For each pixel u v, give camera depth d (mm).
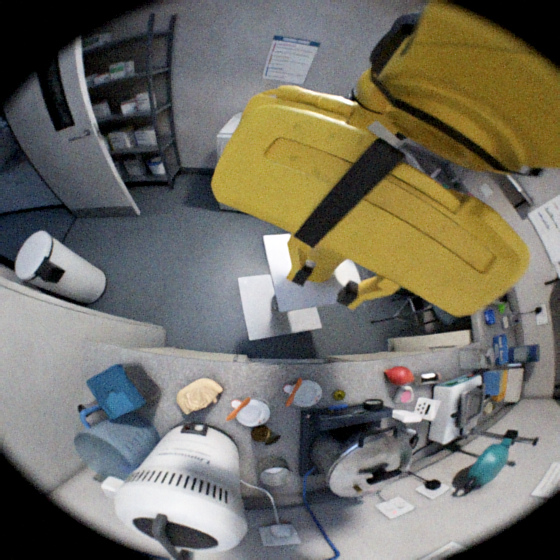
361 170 70
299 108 74
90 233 1232
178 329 1210
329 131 70
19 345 144
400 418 429
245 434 384
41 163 473
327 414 413
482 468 171
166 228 1460
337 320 1531
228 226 1612
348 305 148
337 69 712
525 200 771
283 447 387
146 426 301
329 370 510
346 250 109
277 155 86
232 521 80
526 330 766
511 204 900
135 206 1320
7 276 471
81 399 306
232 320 1336
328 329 1485
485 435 314
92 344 358
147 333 889
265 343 1332
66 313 334
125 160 1204
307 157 83
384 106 70
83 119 388
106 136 871
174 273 1347
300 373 489
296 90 65
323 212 93
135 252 1313
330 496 289
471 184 1237
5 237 746
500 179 942
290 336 1395
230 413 401
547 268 667
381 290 128
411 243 94
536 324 702
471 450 364
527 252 64
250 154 86
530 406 459
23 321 172
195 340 1215
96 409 234
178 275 1350
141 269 1282
